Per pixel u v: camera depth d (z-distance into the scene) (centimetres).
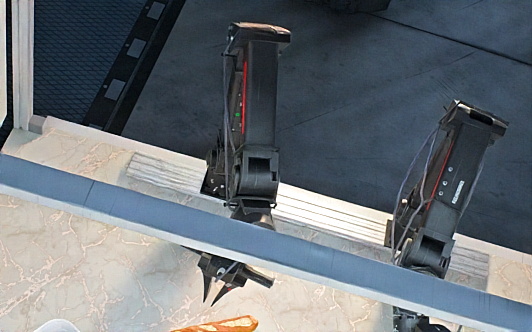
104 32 303.2
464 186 138.7
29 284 155.5
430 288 82.0
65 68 288.4
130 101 285.0
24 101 170.8
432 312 81.3
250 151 140.6
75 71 288.5
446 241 137.4
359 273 81.4
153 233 80.6
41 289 155.4
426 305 80.8
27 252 159.6
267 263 80.6
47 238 162.4
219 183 171.1
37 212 165.6
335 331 162.5
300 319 162.6
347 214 178.7
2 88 170.3
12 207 165.1
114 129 275.9
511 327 81.1
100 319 154.0
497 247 184.3
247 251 80.4
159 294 159.7
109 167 176.0
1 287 154.0
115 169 176.0
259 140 141.5
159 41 306.0
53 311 153.1
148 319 156.0
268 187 141.3
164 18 314.2
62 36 297.6
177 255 166.0
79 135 179.7
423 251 137.2
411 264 137.9
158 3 318.5
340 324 163.7
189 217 81.5
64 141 177.9
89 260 161.2
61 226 164.7
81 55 293.7
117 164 177.0
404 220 165.9
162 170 175.8
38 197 79.9
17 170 80.8
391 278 81.8
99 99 282.6
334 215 177.6
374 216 182.7
